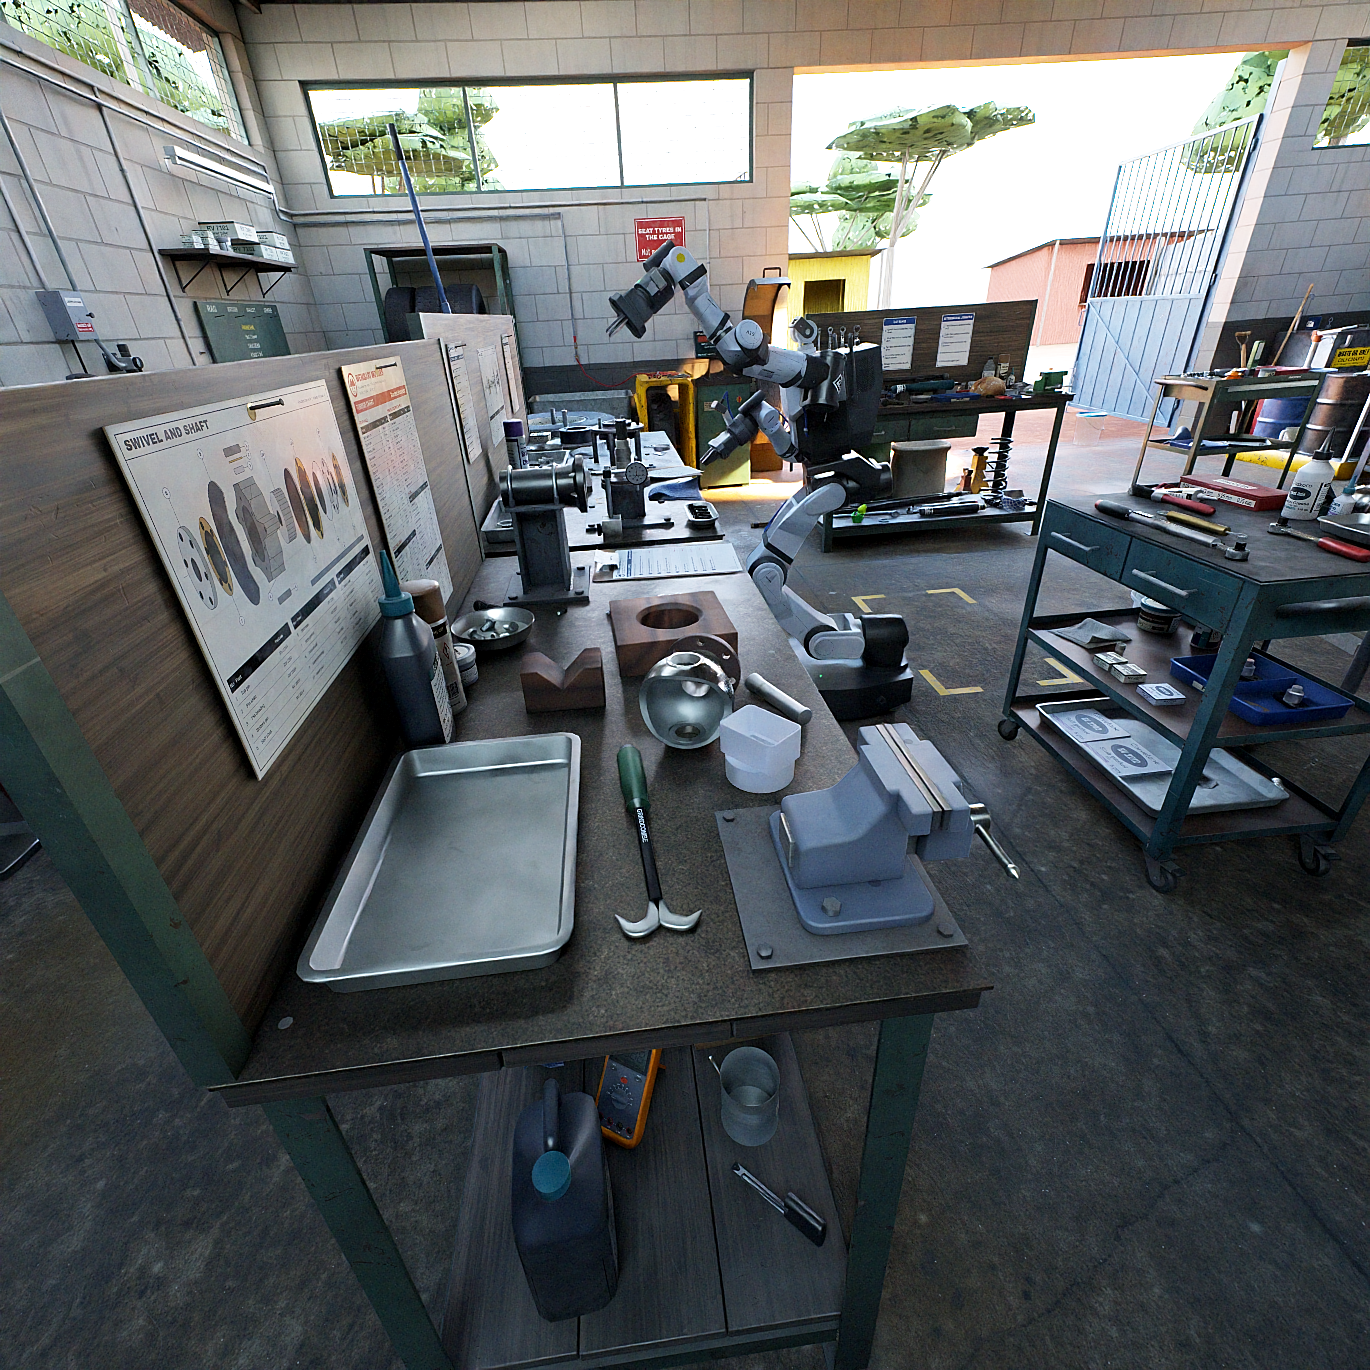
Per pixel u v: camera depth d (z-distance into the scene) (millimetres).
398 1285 775
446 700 944
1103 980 1576
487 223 5548
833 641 2522
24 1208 1280
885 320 4293
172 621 523
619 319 1818
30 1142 1383
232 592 593
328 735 765
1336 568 1436
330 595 787
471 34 5025
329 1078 560
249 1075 550
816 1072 1416
